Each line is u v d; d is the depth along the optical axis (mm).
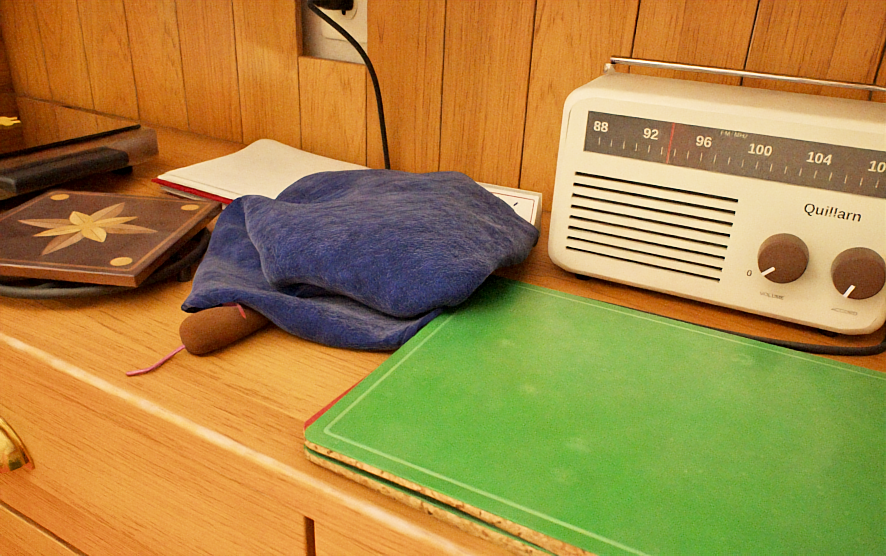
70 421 473
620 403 386
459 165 748
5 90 1083
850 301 484
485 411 374
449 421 365
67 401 466
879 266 453
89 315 487
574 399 387
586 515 309
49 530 567
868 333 488
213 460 384
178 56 894
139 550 490
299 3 785
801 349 484
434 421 364
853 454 355
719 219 502
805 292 495
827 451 356
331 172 628
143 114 965
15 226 549
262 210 530
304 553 392
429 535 322
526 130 697
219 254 549
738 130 475
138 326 477
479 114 716
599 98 507
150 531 472
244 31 828
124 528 490
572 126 523
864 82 545
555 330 456
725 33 580
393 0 718
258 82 845
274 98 841
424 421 364
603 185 529
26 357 449
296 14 786
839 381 416
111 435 453
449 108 730
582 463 340
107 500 488
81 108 1026
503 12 666
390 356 419
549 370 413
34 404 491
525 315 472
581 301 495
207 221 592
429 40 714
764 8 560
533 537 302
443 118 738
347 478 353
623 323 468
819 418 382
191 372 430
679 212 512
